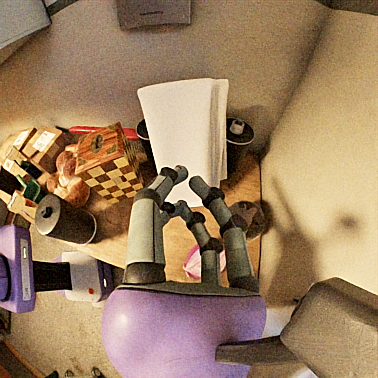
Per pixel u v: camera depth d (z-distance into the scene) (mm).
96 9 112
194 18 148
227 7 124
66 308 676
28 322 457
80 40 162
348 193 107
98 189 256
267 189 327
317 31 111
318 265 127
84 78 250
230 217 114
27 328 415
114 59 217
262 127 329
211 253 123
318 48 130
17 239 230
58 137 329
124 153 226
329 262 112
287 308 120
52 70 208
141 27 162
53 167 343
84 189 295
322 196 149
